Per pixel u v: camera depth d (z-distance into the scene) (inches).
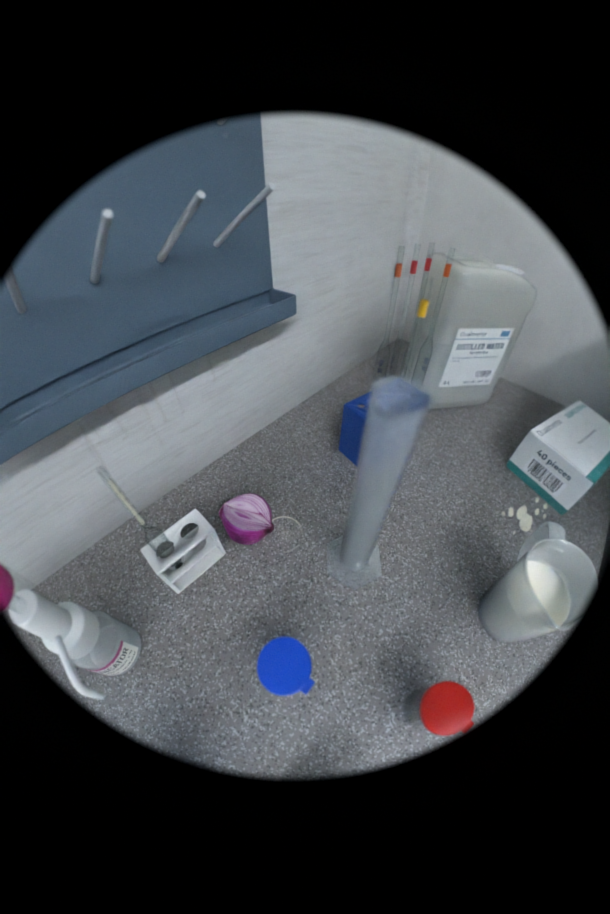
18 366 11.05
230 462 21.17
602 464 15.13
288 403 27.84
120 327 13.62
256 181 14.38
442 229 25.52
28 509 14.62
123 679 11.90
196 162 11.79
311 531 17.16
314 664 12.46
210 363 19.23
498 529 16.59
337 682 11.89
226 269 16.12
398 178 22.60
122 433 17.04
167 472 21.17
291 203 17.15
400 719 10.65
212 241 14.65
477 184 20.80
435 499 18.33
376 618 13.72
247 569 15.72
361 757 9.67
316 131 15.13
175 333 16.25
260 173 14.26
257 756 9.88
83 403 12.03
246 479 20.03
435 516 17.49
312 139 15.36
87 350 13.00
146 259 12.84
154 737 10.17
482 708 10.40
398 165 21.69
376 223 23.80
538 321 24.04
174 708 11.18
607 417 23.07
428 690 9.21
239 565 15.89
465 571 15.02
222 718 10.97
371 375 28.39
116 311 13.10
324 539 16.78
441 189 23.29
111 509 19.01
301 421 24.03
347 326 28.59
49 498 15.34
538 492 17.97
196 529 15.88
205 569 15.62
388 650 12.69
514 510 17.40
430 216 25.53
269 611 14.18
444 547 16.07
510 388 26.41
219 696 11.59
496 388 26.43
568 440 16.66
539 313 23.61
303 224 18.68
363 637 13.16
